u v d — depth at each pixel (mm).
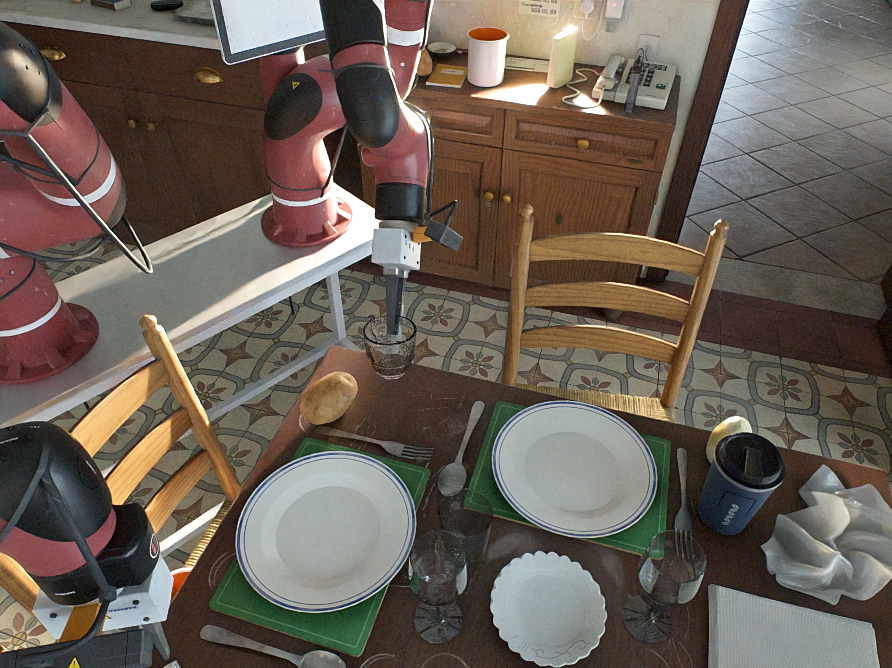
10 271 1069
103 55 2104
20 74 629
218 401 2120
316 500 977
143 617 666
